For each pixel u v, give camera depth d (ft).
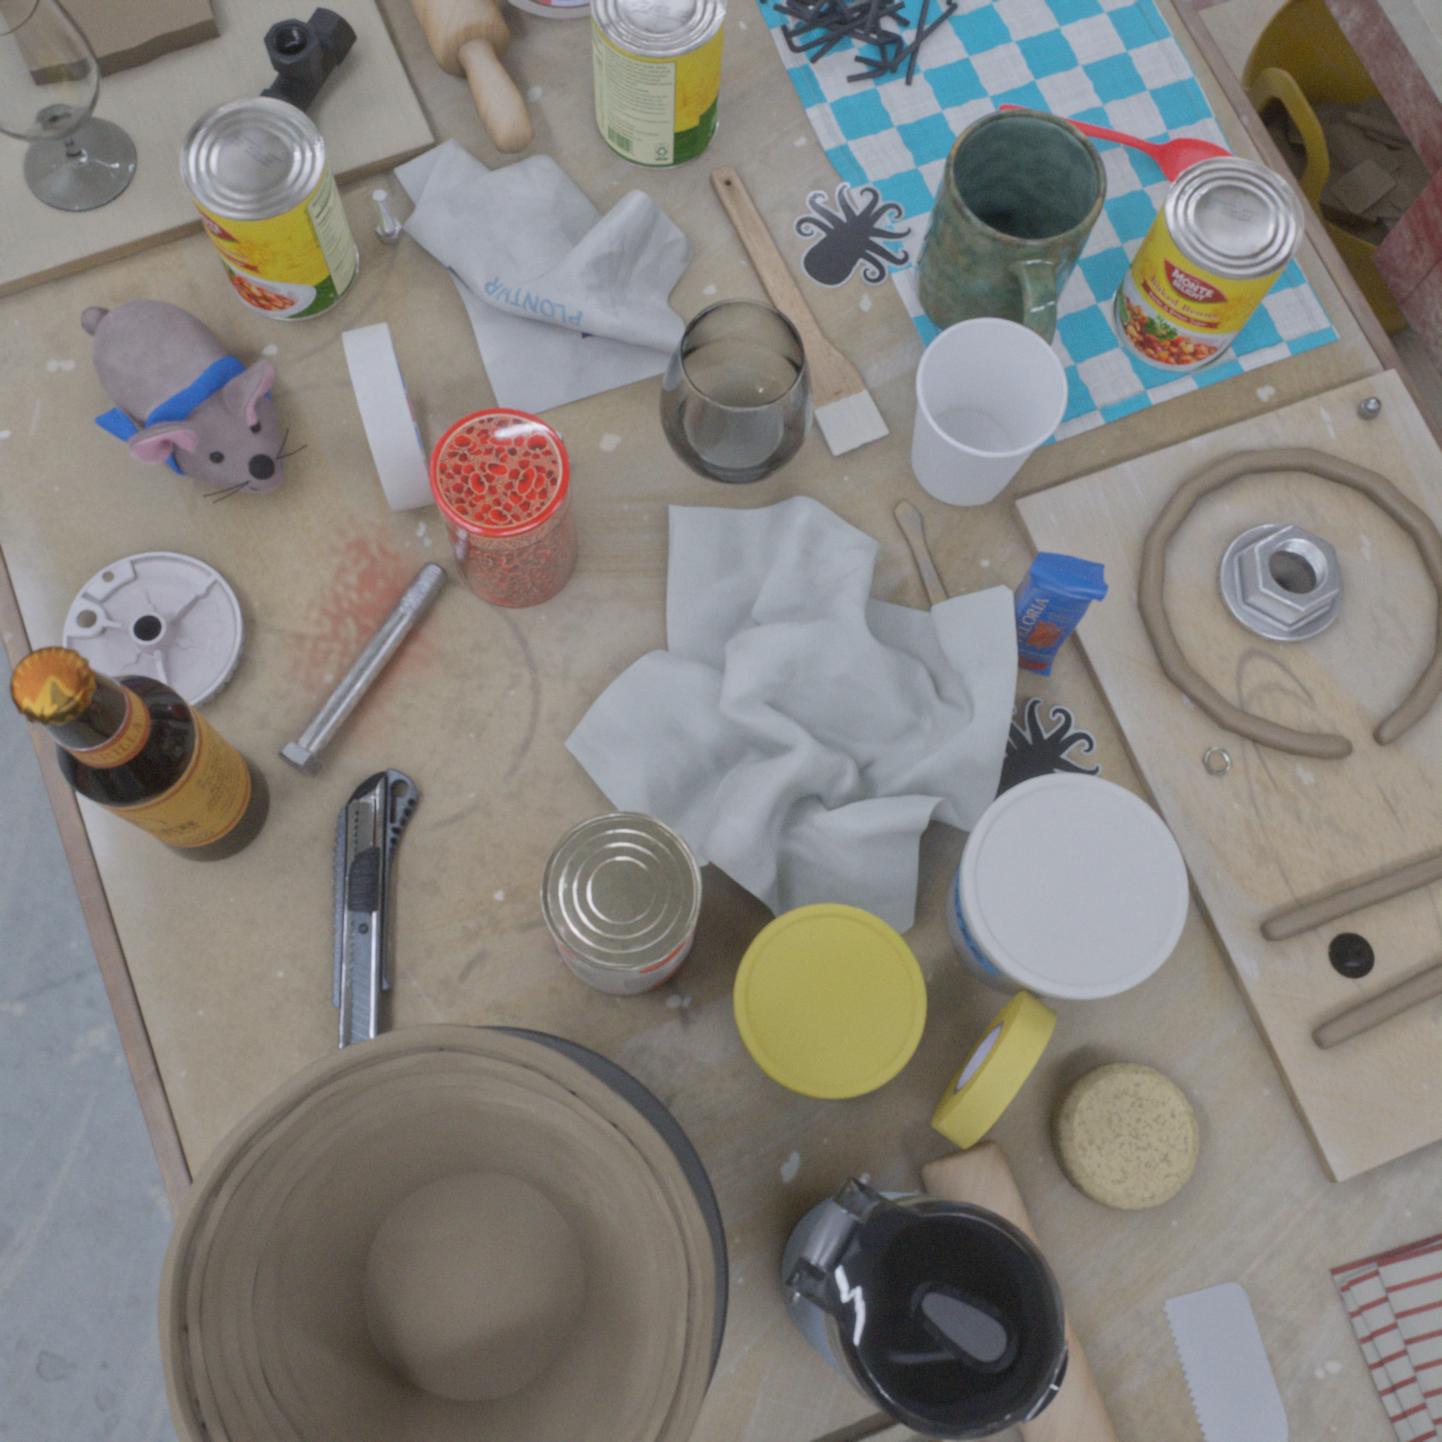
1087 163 2.731
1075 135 2.720
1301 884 2.684
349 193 3.042
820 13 3.120
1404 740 2.769
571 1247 2.168
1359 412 2.948
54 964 5.092
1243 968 2.638
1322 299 3.069
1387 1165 2.592
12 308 2.938
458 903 2.651
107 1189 4.899
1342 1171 2.548
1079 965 2.359
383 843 2.632
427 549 2.834
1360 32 3.181
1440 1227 2.567
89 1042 5.025
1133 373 2.995
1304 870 2.692
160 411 2.693
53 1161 4.916
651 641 2.802
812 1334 2.062
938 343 2.664
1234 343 3.027
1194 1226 2.550
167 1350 1.756
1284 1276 2.534
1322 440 2.935
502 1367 2.120
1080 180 2.776
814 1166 2.551
